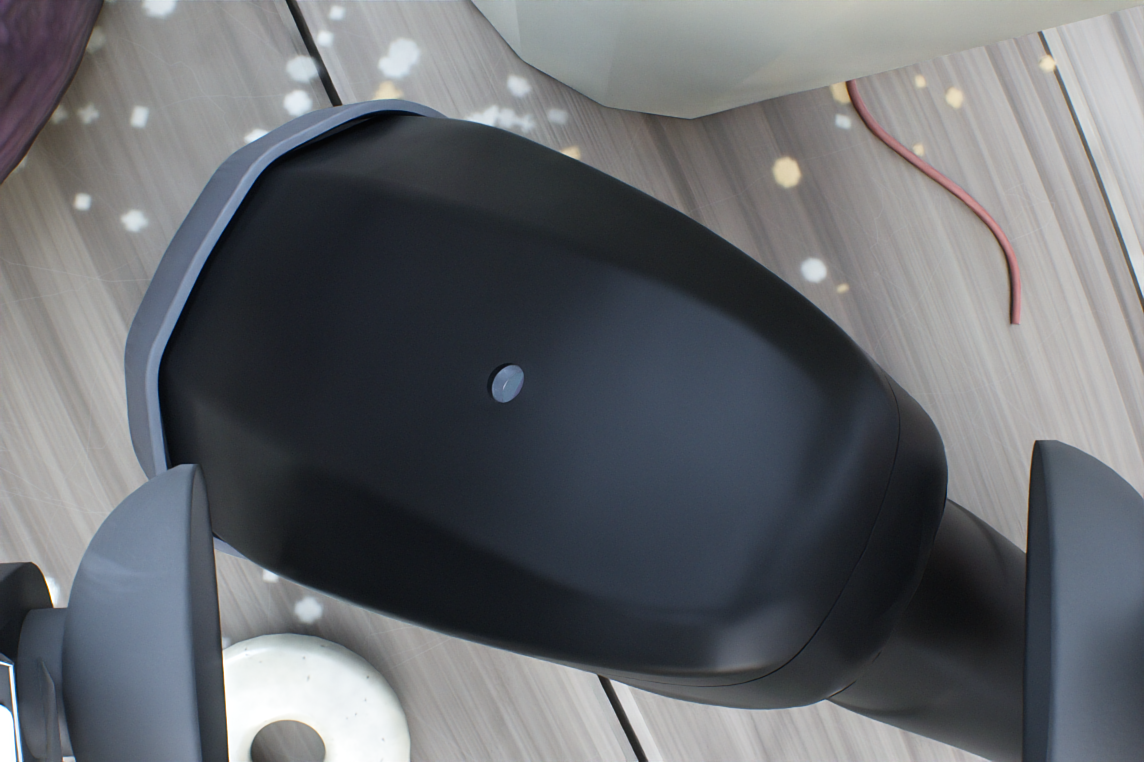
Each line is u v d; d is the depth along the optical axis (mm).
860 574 70
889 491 71
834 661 72
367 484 86
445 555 80
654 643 71
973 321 168
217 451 106
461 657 146
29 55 106
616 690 154
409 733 144
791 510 69
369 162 109
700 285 77
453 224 92
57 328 131
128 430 134
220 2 137
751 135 157
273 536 100
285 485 95
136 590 69
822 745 161
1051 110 173
